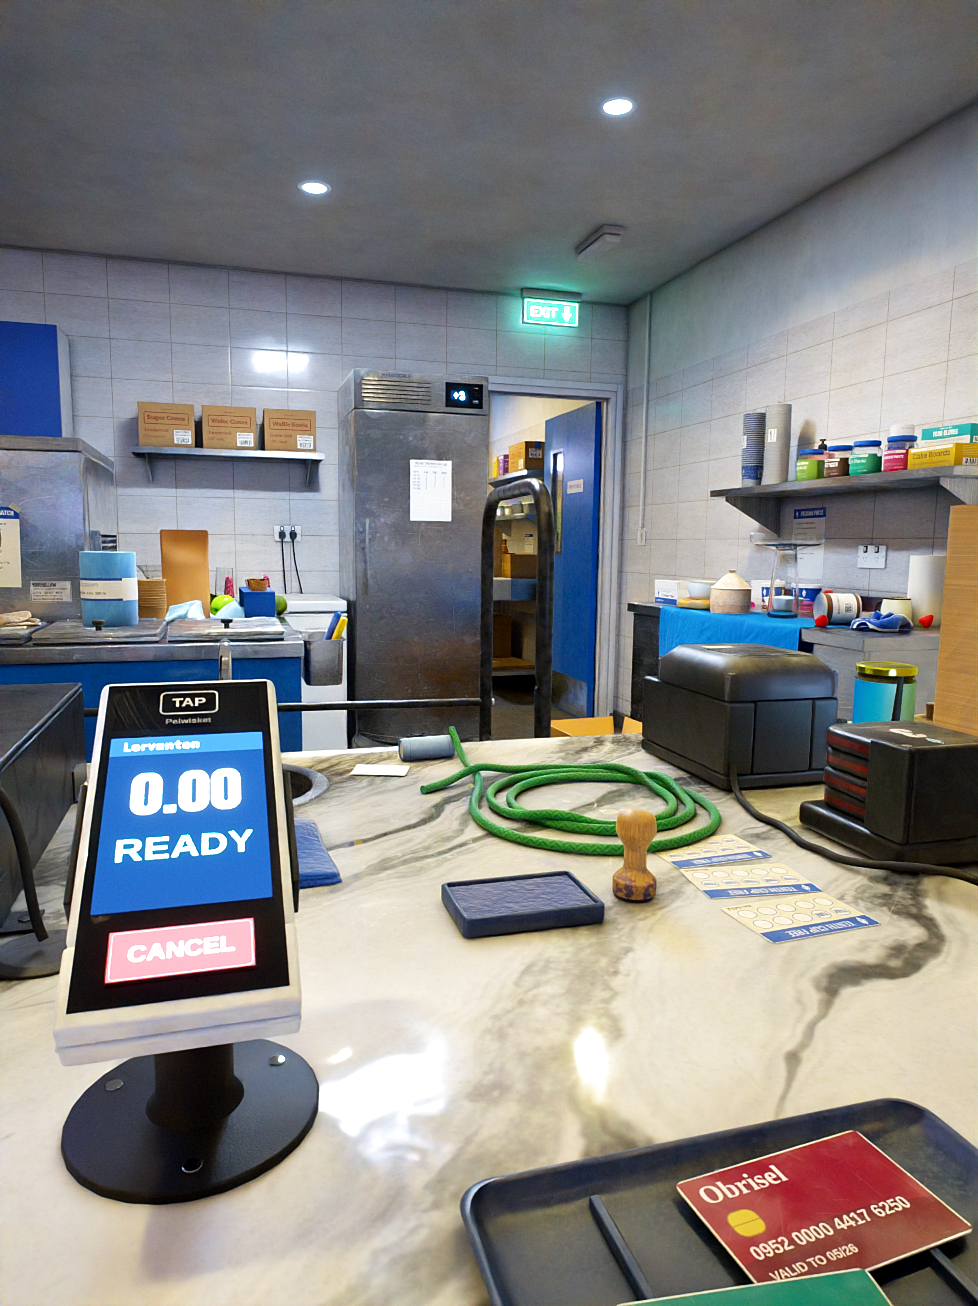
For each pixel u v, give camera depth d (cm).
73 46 253.1
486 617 192.5
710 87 271.9
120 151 321.1
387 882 61.3
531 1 229.9
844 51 251.5
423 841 69.8
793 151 315.2
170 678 218.9
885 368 319.9
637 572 517.5
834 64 258.3
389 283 478.7
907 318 309.0
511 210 373.7
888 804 64.0
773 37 244.9
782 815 77.6
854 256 334.0
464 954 50.7
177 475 460.8
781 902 58.4
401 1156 33.9
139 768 36.4
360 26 241.8
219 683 41.4
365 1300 27.5
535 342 506.0
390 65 261.4
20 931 52.7
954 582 98.1
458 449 430.6
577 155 320.3
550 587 144.9
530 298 489.0
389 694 436.7
